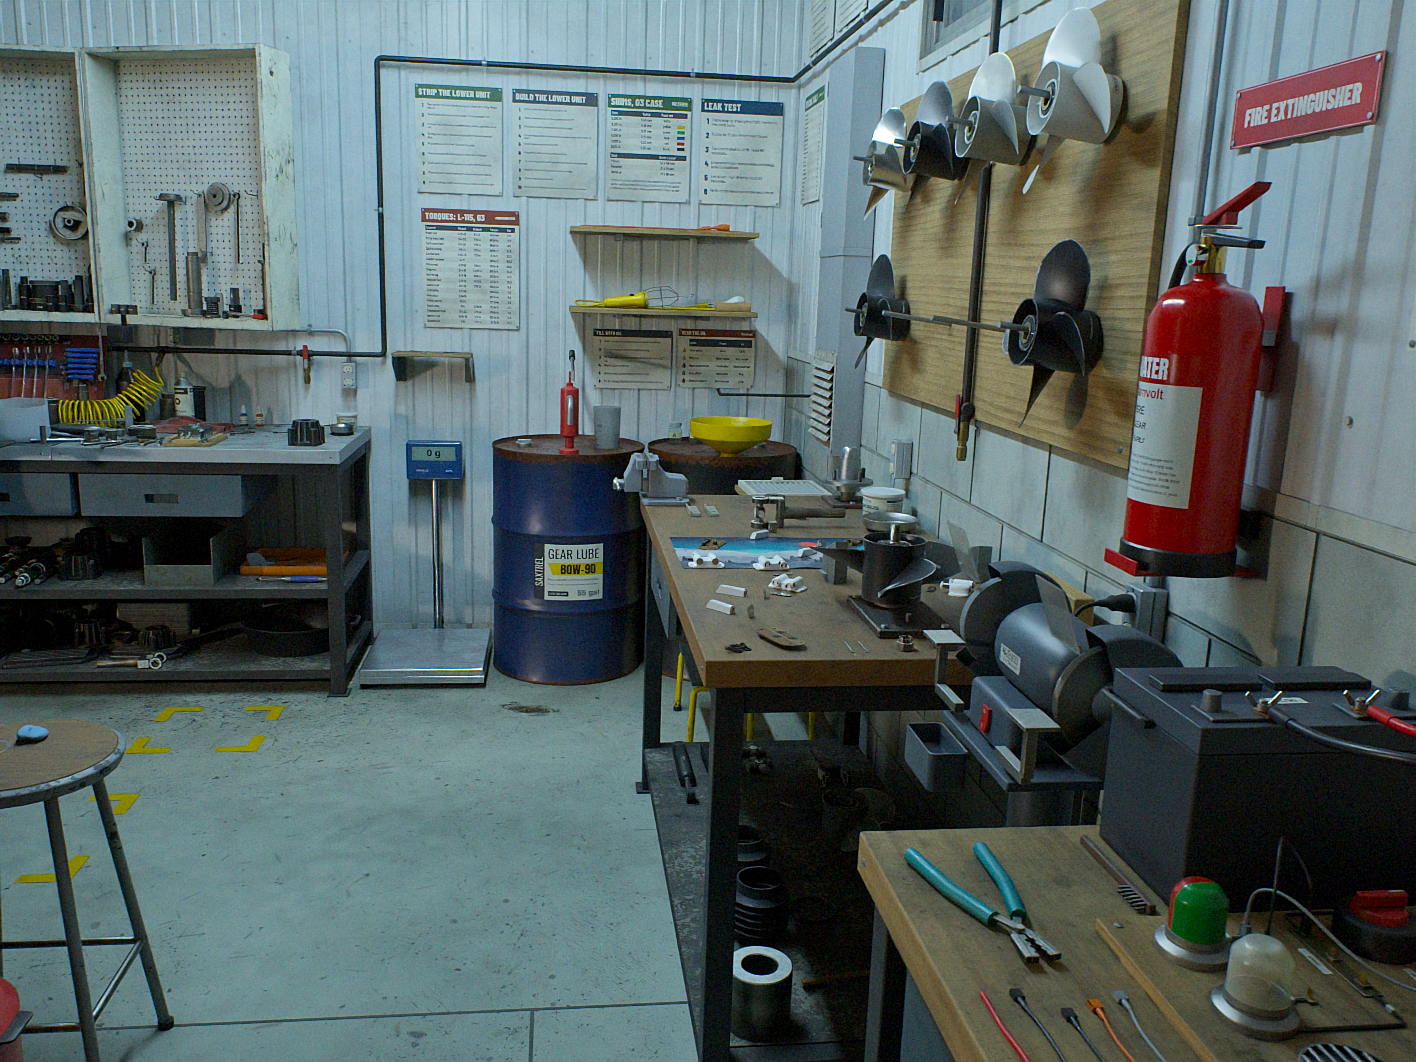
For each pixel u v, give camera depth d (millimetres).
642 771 3457
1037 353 1980
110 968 2502
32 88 4226
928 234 2920
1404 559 1309
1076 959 1059
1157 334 1516
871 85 3412
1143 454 1550
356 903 2792
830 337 3666
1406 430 1310
